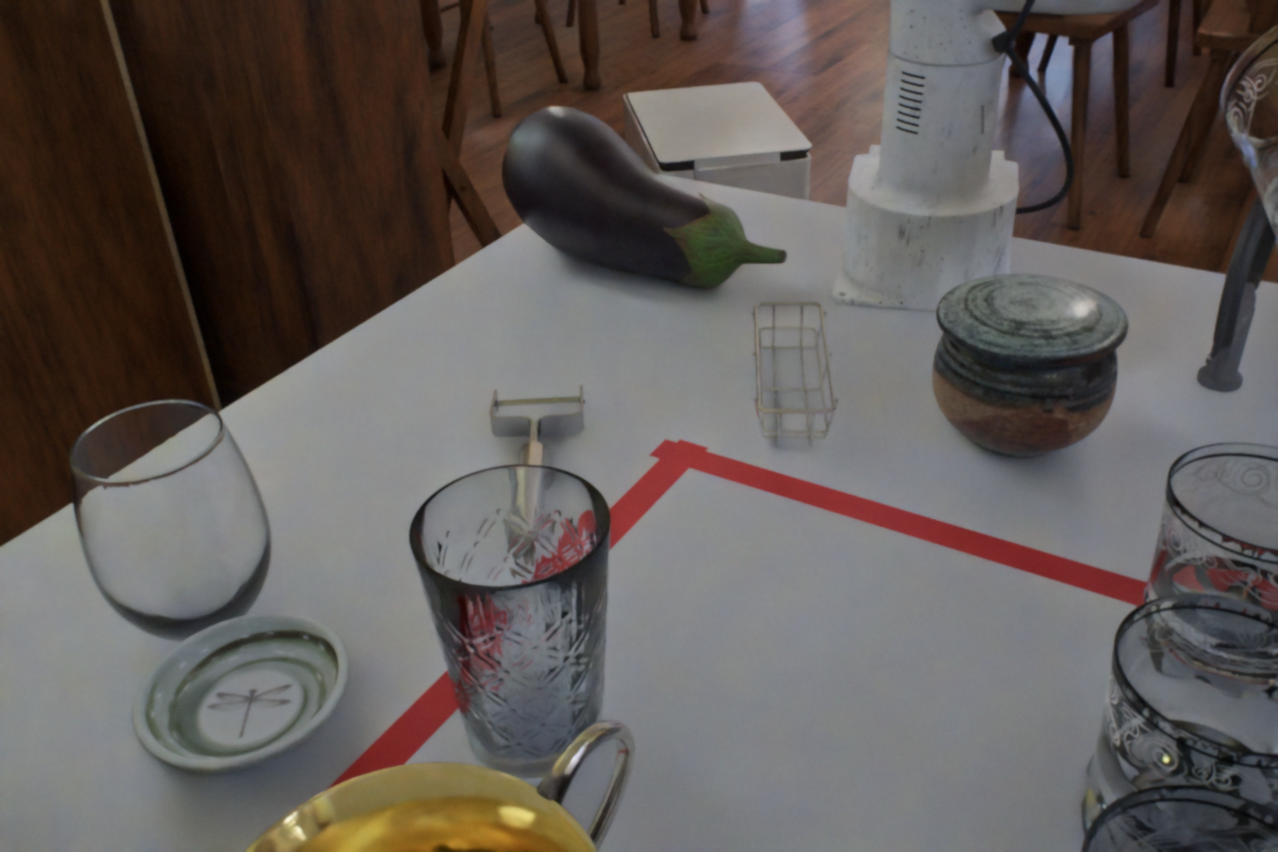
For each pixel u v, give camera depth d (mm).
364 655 573
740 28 4317
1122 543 620
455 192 2028
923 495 663
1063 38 4015
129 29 1502
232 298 1674
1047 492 661
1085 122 2591
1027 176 2964
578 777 504
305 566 634
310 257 1507
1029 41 3589
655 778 502
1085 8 733
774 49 4058
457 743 523
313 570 631
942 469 684
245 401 785
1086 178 2936
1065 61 3788
